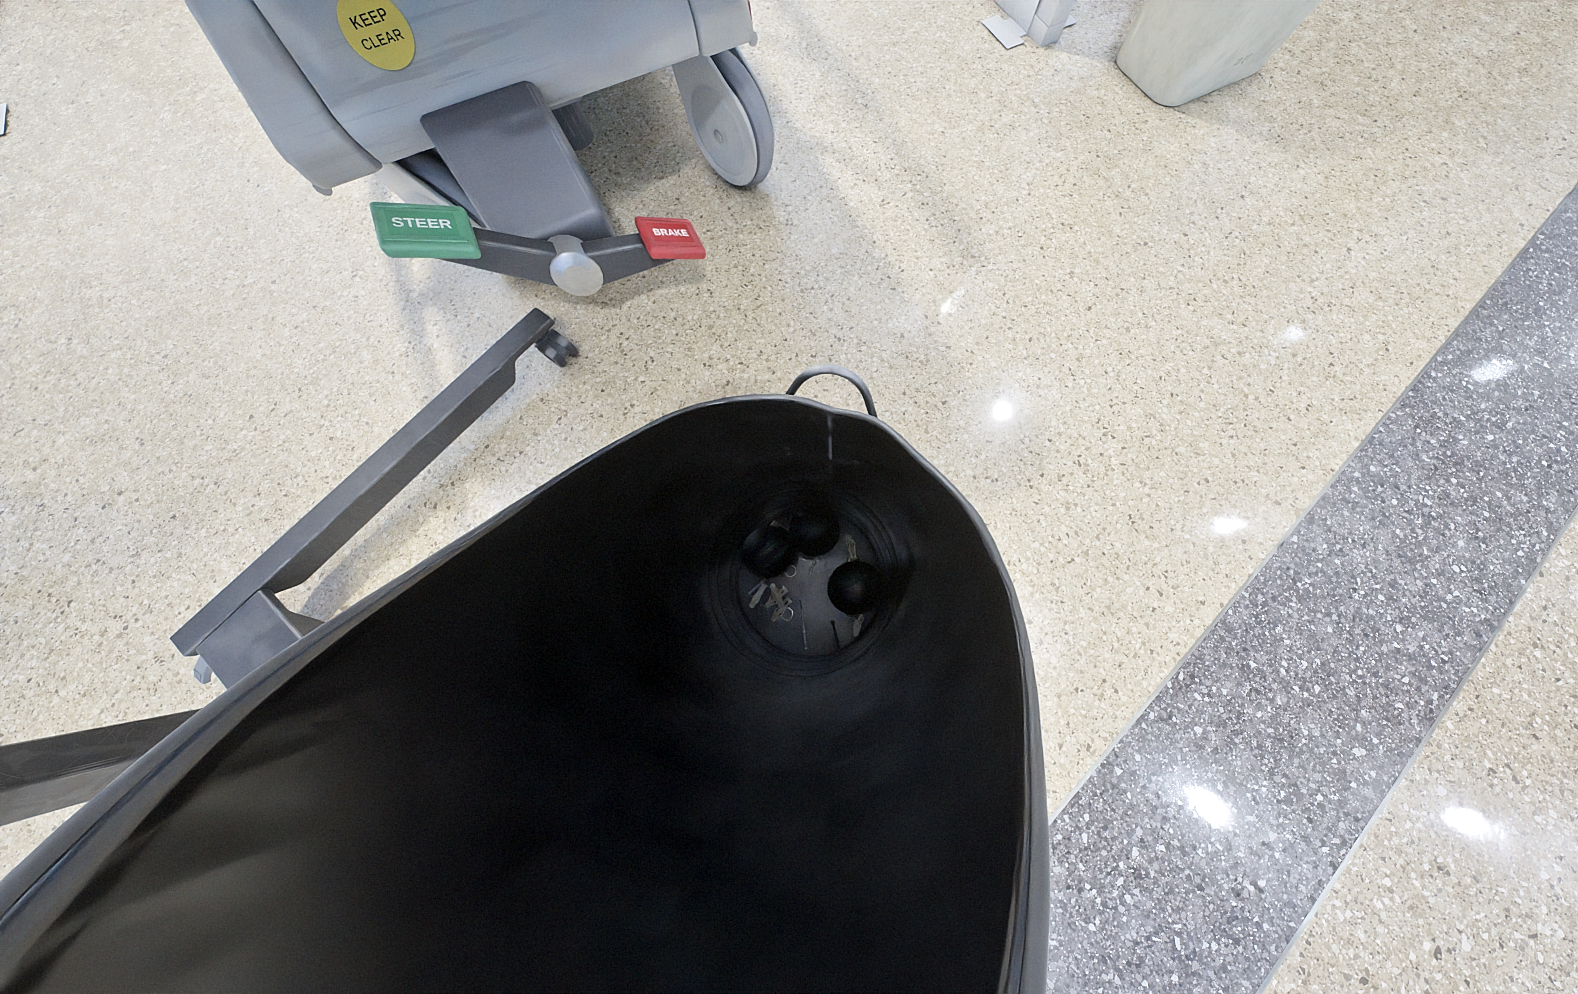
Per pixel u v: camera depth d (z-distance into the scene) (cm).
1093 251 72.3
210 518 61.5
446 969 5.2
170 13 95.0
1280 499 59.6
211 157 82.1
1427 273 69.9
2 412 67.0
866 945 5.9
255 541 60.4
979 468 61.7
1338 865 47.8
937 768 9.6
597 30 43.7
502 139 44.9
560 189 47.9
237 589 50.9
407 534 60.3
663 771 12.1
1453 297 68.5
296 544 52.3
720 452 25.6
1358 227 72.8
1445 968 45.1
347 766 6.5
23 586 59.1
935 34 88.6
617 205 76.9
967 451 62.4
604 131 82.3
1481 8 88.1
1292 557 57.4
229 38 37.3
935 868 6.7
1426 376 64.6
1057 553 58.1
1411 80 82.5
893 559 41.5
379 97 41.0
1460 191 74.6
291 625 49.7
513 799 8.2
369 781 6.6
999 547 58.4
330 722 6.6
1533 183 74.8
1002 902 5.3
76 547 60.6
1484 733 51.2
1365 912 46.5
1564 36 85.3
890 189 76.9
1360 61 84.2
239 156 82.0
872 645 36.6
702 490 28.4
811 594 55.9
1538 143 77.4
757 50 88.2
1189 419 63.3
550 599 13.6
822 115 82.5
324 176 43.6
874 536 50.7
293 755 6.0
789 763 14.5
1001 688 9.9
